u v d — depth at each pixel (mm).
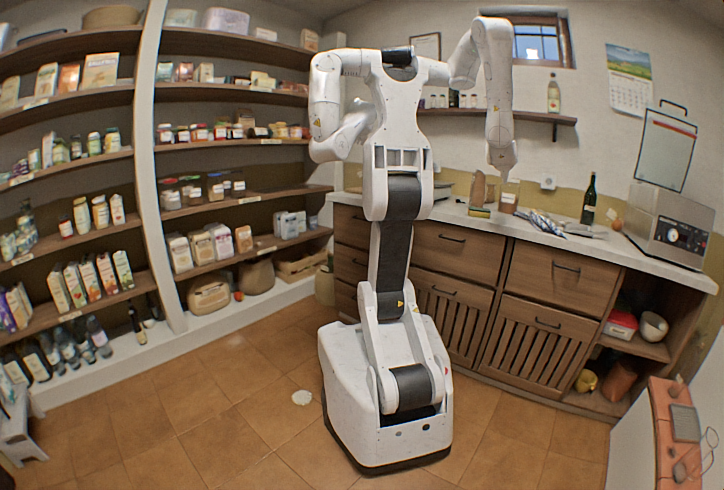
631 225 792
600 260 715
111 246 1154
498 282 1082
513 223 961
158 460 637
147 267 1324
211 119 1499
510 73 532
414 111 744
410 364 828
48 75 397
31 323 550
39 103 404
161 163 1317
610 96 835
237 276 1976
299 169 2224
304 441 909
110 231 901
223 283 1601
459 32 1269
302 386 1218
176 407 942
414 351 911
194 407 974
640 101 714
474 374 1250
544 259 868
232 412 999
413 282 1300
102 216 871
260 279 1782
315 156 728
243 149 1764
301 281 2044
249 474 714
